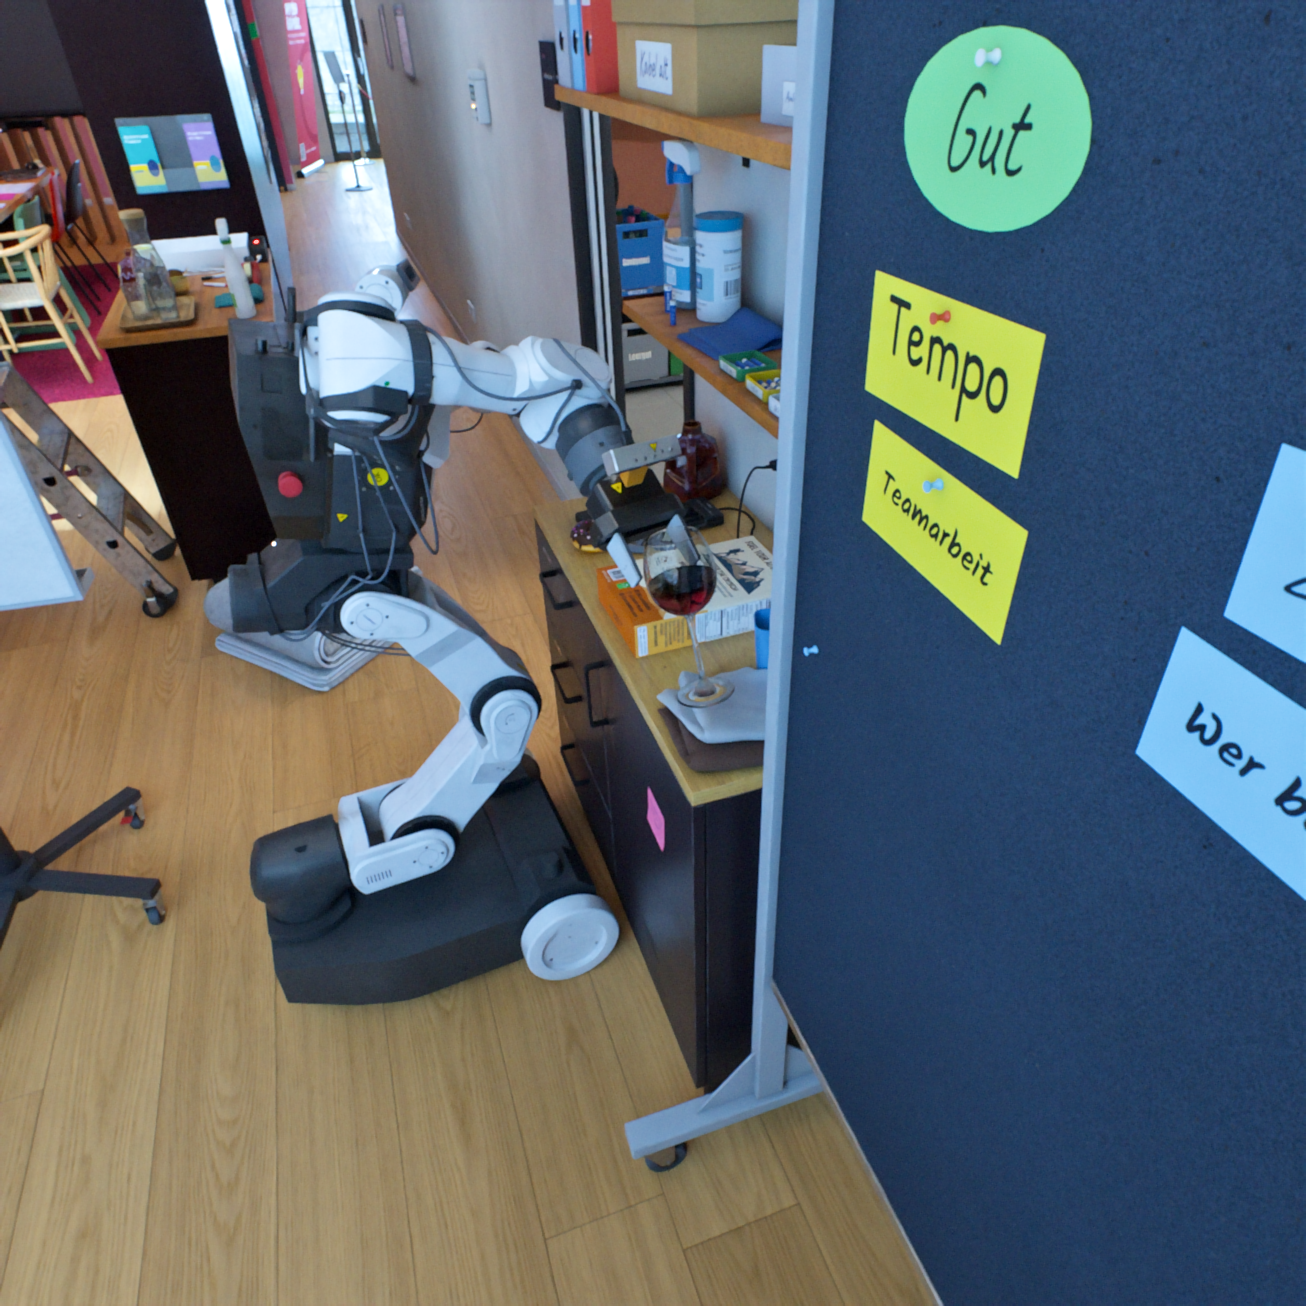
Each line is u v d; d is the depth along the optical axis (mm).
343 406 966
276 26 11507
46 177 6635
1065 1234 785
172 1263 1553
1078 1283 783
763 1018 1470
